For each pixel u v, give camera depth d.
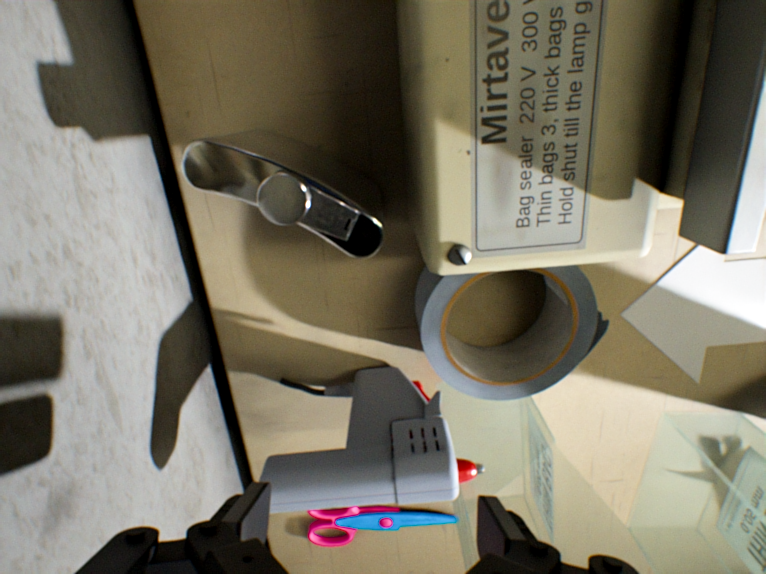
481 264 0.192
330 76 0.258
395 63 0.255
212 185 0.187
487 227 0.185
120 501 0.218
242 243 0.295
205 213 0.288
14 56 0.176
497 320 0.318
